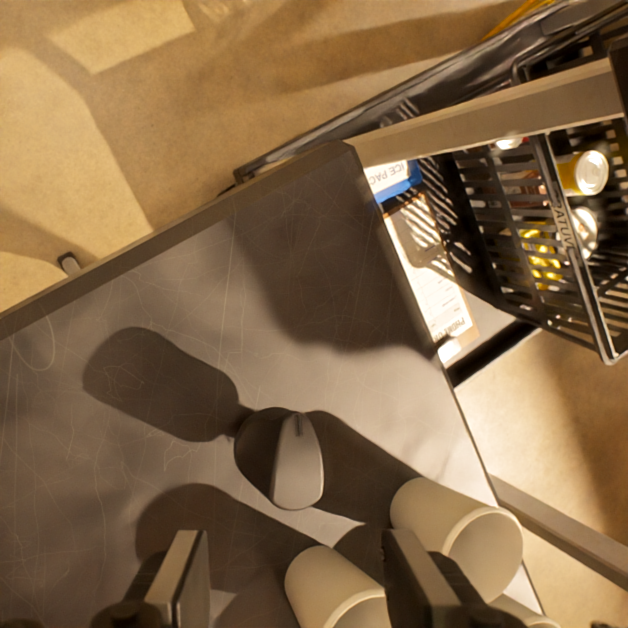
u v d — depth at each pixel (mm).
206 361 261
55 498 244
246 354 267
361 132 884
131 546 258
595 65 316
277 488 223
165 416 257
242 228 259
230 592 279
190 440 262
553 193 734
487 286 1005
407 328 297
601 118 315
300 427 231
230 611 280
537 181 763
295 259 270
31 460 239
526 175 886
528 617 282
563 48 920
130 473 254
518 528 269
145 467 256
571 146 996
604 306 908
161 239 252
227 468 270
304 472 227
